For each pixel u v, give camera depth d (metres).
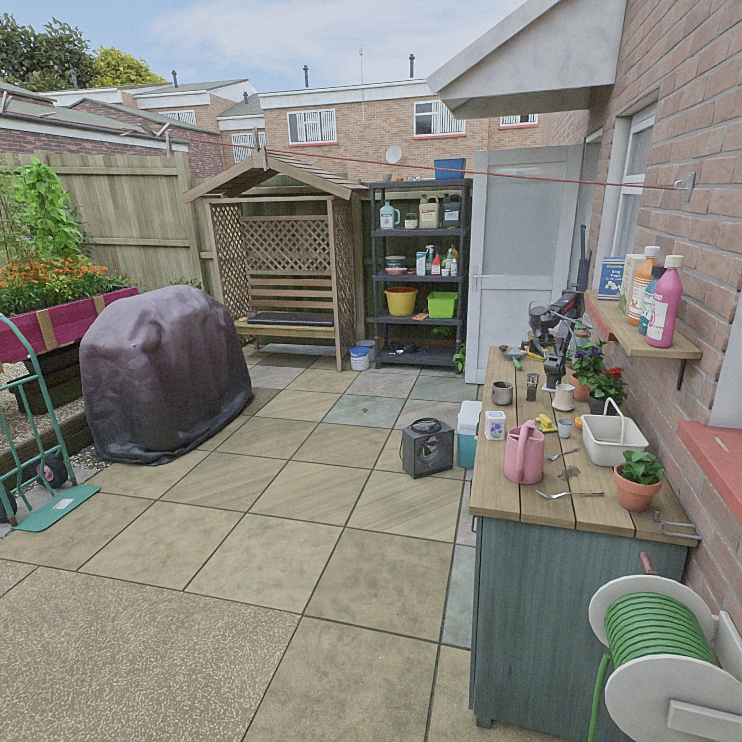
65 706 1.826
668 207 1.661
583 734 1.588
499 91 2.899
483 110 3.807
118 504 2.987
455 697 1.795
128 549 2.602
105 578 2.413
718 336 1.213
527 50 2.799
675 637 0.982
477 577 1.488
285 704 1.791
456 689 1.823
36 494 3.127
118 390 3.362
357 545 2.563
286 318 5.170
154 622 2.153
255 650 2.001
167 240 5.930
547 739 1.660
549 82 2.823
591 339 2.863
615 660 1.036
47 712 1.810
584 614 1.431
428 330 5.517
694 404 1.329
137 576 2.415
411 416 4.010
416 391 4.512
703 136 1.409
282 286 5.799
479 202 4.061
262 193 5.419
